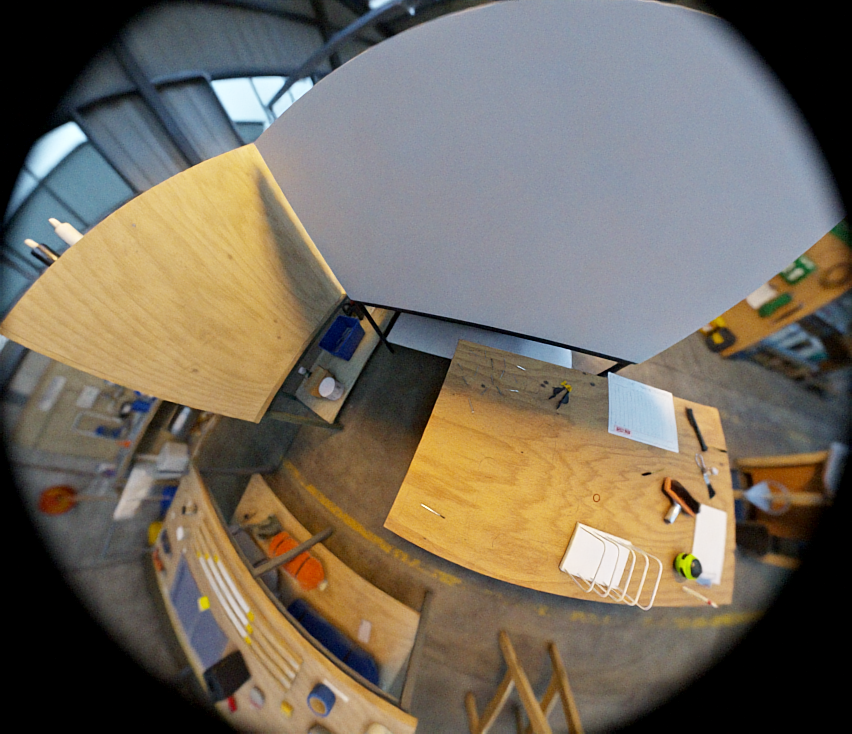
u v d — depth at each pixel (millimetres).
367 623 437
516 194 328
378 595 557
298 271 752
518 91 160
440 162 324
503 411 635
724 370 817
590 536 306
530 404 627
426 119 248
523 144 235
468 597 593
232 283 487
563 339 667
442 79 175
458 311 807
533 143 226
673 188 146
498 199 355
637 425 459
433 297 789
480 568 339
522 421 598
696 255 190
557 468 474
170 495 814
